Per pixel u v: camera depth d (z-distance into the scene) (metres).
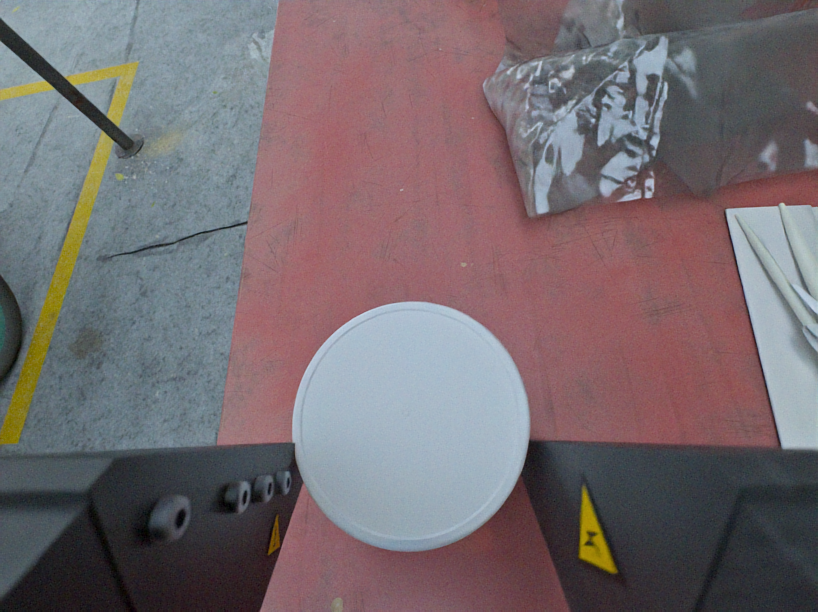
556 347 0.203
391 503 0.112
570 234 0.225
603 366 0.196
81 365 1.135
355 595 0.177
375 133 0.278
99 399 1.084
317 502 0.115
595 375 0.195
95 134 1.513
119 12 1.811
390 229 0.246
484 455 0.113
